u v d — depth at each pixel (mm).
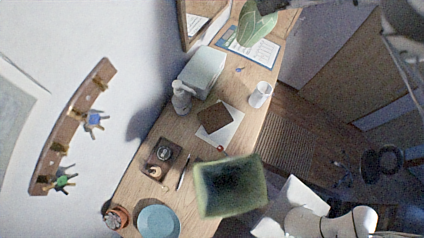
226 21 827
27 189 129
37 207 149
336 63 1058
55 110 174
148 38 327
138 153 509
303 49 1196
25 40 84
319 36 990
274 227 535
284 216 553
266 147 1468
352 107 1324
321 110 1667
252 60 684
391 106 939
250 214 1215
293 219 502
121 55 275
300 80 1545
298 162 1415
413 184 1177
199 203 201
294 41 1179
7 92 78
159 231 408
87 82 206
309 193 590
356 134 1562
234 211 201
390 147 824
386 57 654
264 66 674
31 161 139
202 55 566
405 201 1080
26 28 78
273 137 1509
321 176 1360
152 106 511
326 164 1411
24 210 116
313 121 1604
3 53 61
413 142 888
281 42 761
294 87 1692
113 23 213
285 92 1731
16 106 96
